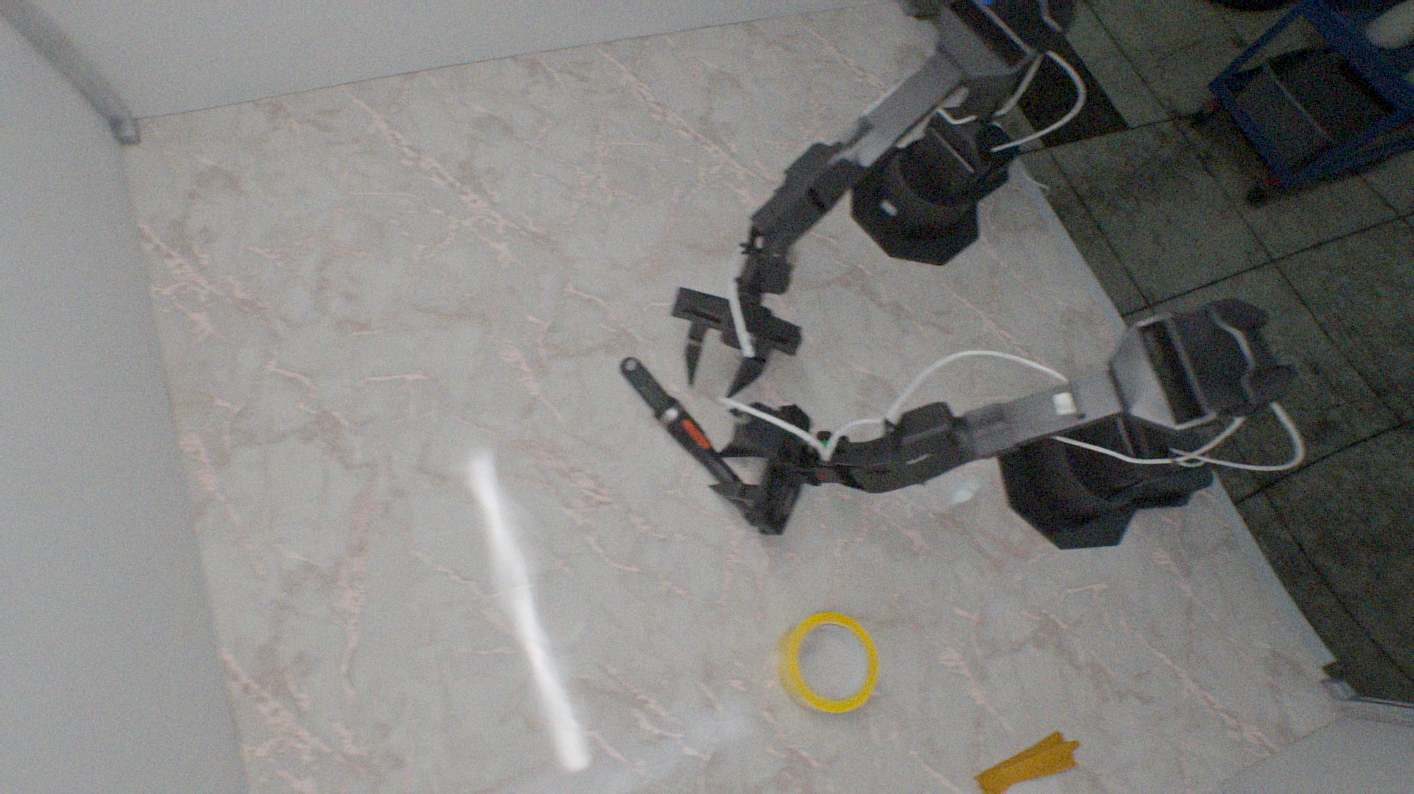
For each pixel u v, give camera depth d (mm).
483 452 890
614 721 807
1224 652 980
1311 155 2352
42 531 529
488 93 1093
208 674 710
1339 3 2273
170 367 856
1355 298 2431
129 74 914
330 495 838
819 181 777
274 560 801
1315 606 1947
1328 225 2547
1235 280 2355
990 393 1064
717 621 868
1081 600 968
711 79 1189
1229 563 1034
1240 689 963
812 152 803
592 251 1026
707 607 872
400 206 994
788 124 1184
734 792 803
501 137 1068
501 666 806
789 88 1214
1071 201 2337
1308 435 2169
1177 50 2766
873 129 767
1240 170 2571
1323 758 897
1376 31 2212
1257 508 2032
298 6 917
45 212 694
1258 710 957
